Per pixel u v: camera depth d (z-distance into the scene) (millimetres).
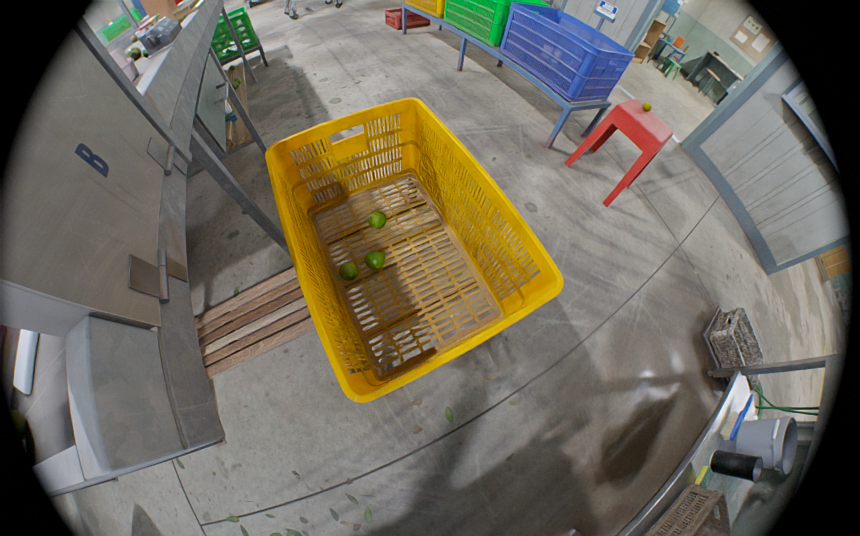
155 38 224
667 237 1085
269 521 596
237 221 990
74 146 84
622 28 1305
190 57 341
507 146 1205
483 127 1249
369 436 741
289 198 539
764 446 380
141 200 169
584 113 1418
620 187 988
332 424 747
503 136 1233
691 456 531
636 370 835
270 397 760
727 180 1212
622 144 1336
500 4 867
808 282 1152
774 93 545
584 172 1187
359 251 725
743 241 1173
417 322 663
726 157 1139
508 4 866
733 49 1541
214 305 856
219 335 788
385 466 710
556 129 1097
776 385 768
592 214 1087
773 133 688
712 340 846
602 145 1299
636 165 860
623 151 1307
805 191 604
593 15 1436
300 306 845
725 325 807
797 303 1024
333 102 1295
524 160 1176
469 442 746
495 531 628
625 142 1351
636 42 1284
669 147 1434
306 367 806
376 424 756
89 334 87
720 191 1308
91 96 95
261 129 1211
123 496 497
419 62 1511
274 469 672
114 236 127
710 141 1211
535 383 819
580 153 1078
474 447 740
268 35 1848
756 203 1028
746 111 811
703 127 1204
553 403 794
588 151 1258
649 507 485
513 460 724
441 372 824
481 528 634
